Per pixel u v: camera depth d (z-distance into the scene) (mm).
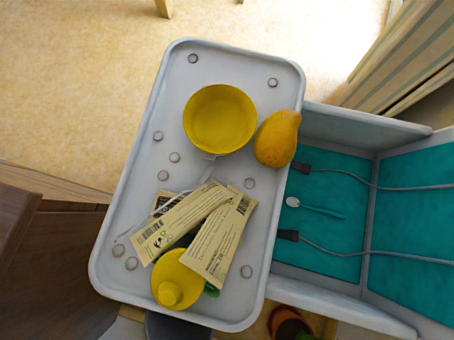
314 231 546
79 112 1229
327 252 531
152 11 1367
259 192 399
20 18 1350
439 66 685
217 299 363
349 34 1338
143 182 402
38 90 1254
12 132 1203
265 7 1377
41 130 1206
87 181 1150
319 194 565
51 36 1326
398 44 746
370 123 473
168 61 444
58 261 446
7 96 1245
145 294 362
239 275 370
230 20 1357
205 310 358
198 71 449
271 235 370
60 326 525
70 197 472
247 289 366
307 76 1282
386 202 512
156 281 292
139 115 1227
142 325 944
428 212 419
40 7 1367
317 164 581
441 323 354
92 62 1293
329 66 1295
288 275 537
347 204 560
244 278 369
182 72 448
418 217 434
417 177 458
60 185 671
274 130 358
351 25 1351
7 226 313
